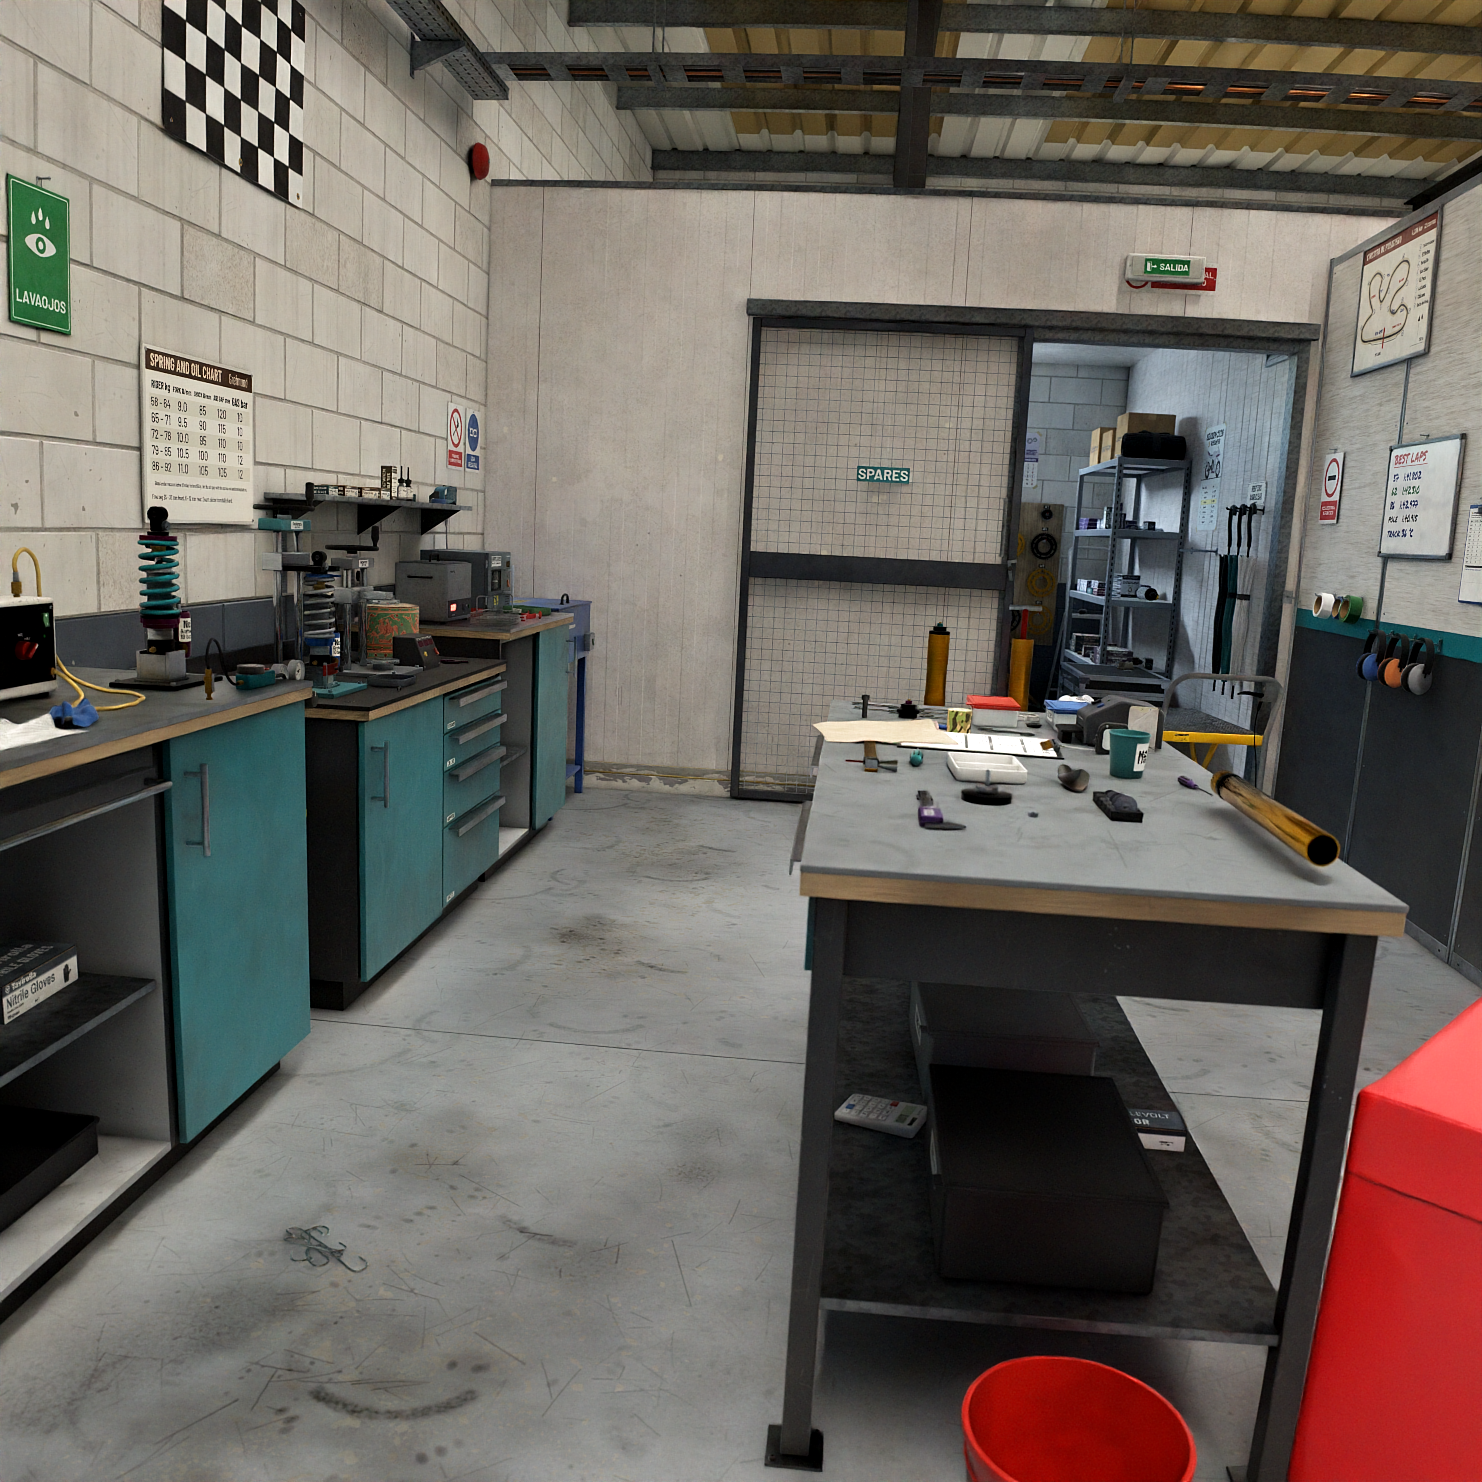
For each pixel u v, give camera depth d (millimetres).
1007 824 1795
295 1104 2655
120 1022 2229
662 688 5981
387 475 4360
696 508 5819
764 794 5948
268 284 3630
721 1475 1652
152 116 2961
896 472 5644
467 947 3709
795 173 9542
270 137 3544
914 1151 2069
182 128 3083
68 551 2784
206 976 2322
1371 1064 3134
